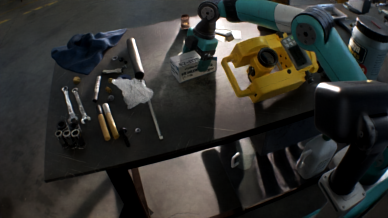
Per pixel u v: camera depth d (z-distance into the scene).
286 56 0.793
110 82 0.886
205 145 0.738
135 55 0.947
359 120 0.274
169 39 1.074
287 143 0.978
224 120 0.755
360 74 0.529
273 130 0.883
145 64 0.959
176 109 0.793
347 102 0.271
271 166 1.404
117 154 0.685
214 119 0.760
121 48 1.047
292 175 1.351
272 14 0.614
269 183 1.330
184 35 1.092
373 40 0.725
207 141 0.706
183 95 0.834
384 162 0.523
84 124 0.761
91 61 0.978
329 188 0.352
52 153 0.688
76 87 0.889
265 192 1.294
